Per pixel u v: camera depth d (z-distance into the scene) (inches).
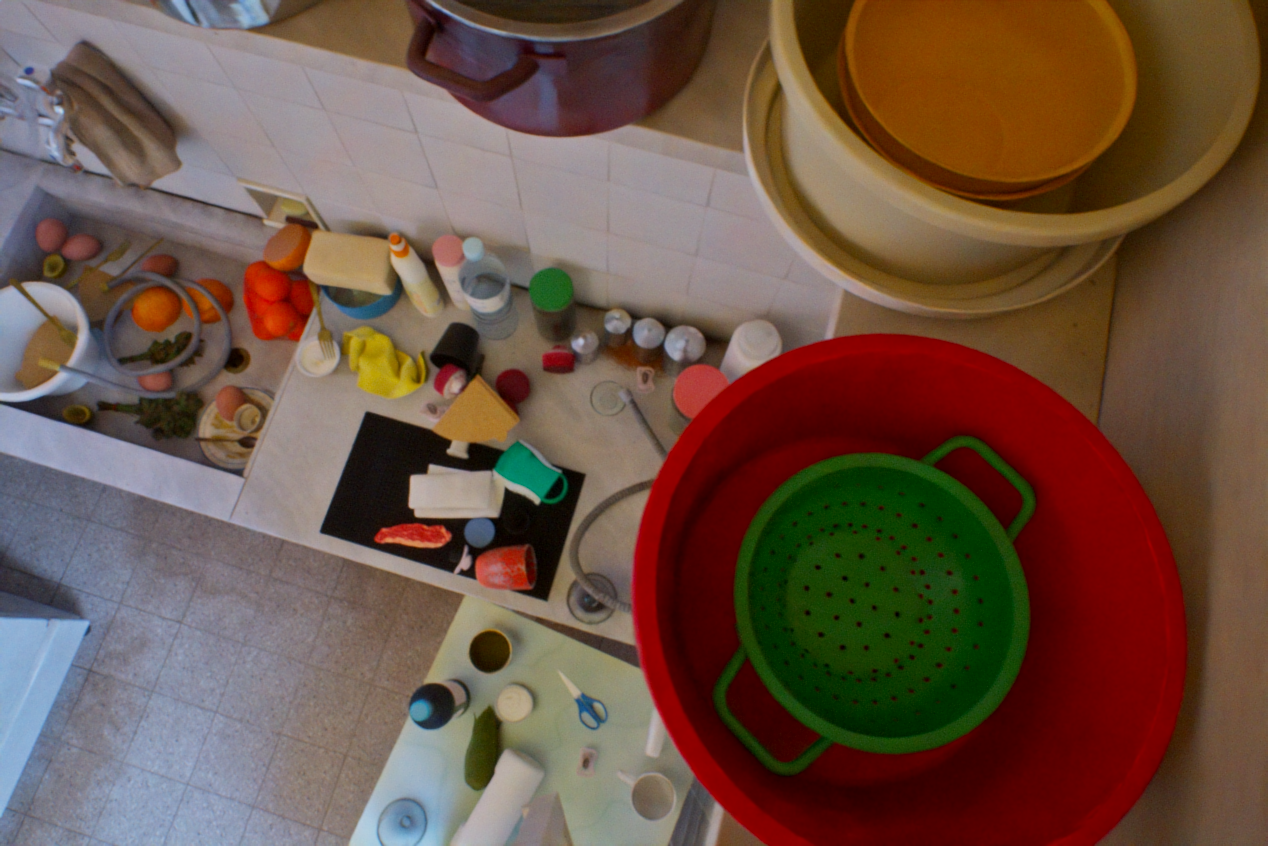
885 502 19.38
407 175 51.39
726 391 16.77
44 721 84.37
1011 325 22.39
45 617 82.47
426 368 61.33
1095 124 20.14
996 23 22.04
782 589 19.40
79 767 87.39
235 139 53.37
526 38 19.50
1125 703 15.79
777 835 14.43
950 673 18.19
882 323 22.39
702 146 24.13
